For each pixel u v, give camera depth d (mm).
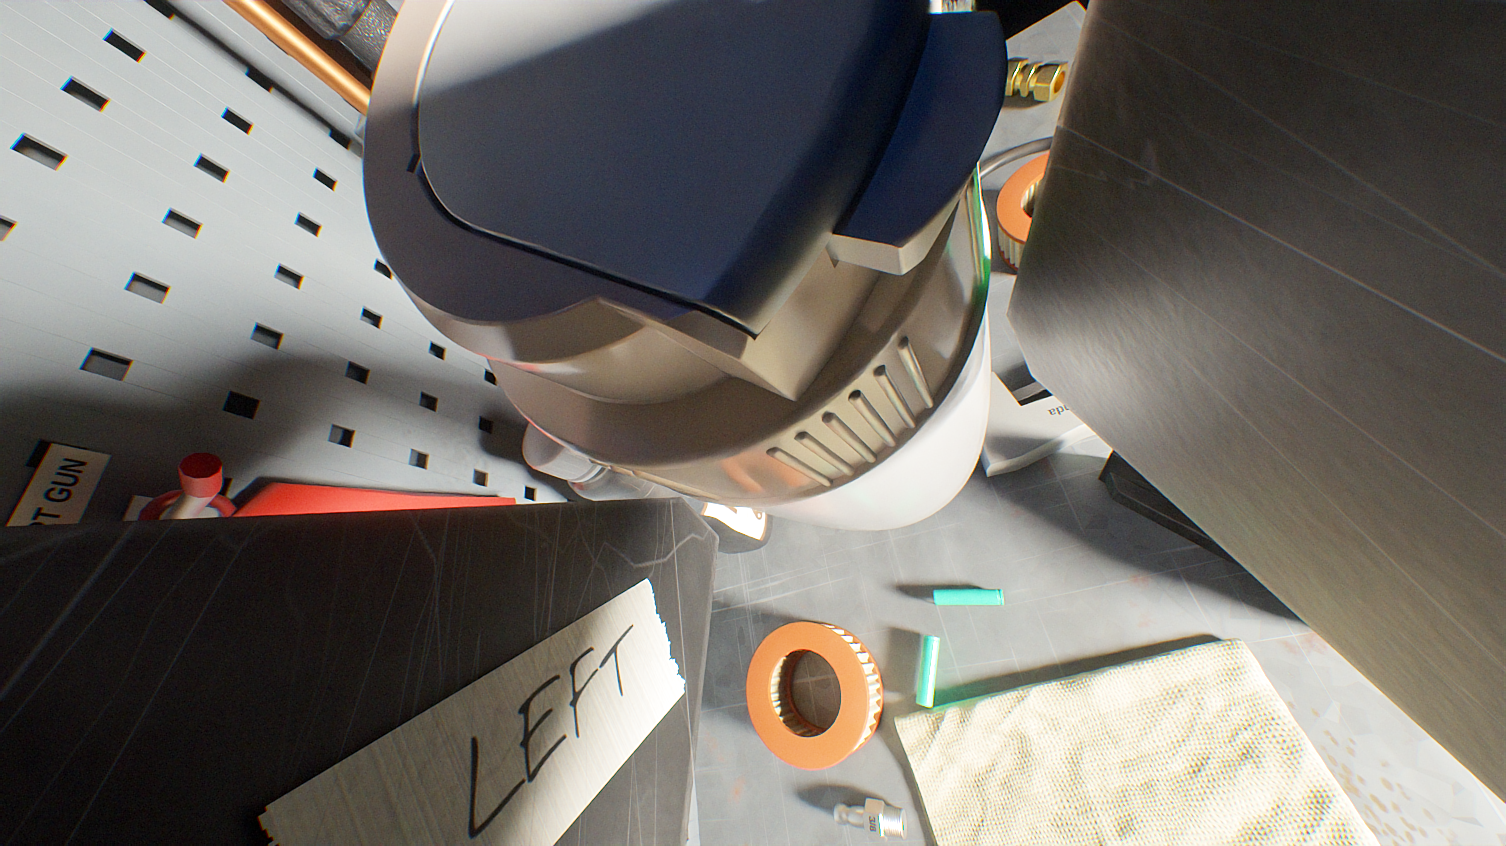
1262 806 248
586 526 56
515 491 327
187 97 232
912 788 322
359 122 309
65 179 187
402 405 277
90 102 216
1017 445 339
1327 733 250
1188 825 258
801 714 369
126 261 195
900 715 333
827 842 334
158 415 188
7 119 179
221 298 218
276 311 236
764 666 352
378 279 289
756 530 397
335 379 250
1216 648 273
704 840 371
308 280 254
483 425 345
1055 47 467
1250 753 256
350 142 303
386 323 284
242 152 246
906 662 349
